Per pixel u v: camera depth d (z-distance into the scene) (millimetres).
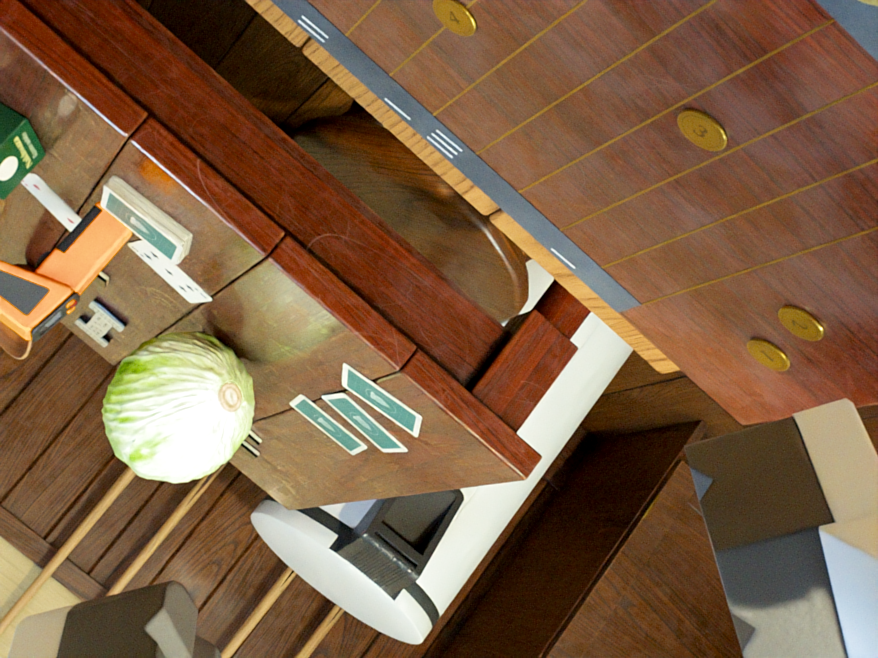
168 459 1598
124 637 137
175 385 1588
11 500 2991
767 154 712
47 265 1495
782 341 843
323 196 1439
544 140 826
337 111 2885
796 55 642
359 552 2402
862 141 661
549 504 3370
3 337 1962
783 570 125
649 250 852
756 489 128
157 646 135
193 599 3085
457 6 768
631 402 3133
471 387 1455
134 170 1395
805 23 623
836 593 125
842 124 660
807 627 128
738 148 721
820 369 842
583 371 2643
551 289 1508
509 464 1420
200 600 3089
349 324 1385
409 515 2460
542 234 916
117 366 2097
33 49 1321
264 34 2814
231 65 3011
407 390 1422
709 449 134
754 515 126
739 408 942
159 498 3087
